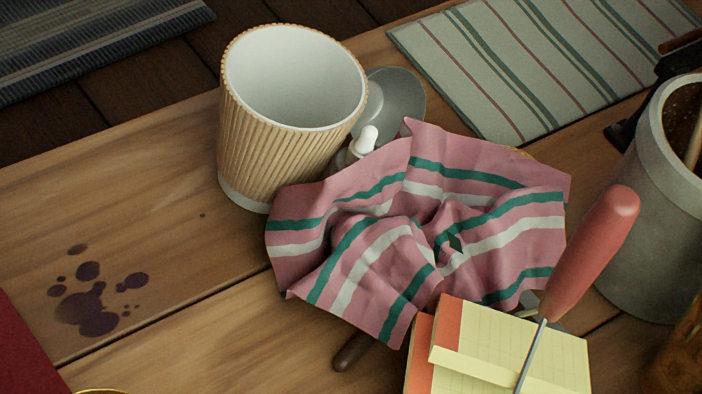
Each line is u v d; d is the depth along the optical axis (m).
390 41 1.124
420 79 1.103
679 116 0.975
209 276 0.925
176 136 0.999
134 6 2.318
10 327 0.856
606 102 1.138
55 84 2.166
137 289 0.904
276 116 0.998
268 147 0.900
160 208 0.952
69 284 0.893
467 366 0.819
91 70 2.208
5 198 0.924
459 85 1.099
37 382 0.836
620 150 1.109
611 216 0.718
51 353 0.856
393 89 1.048
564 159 1.086
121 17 2.293
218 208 0.965
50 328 0.868
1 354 0.843
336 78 0.954
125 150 0.978
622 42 1.191
